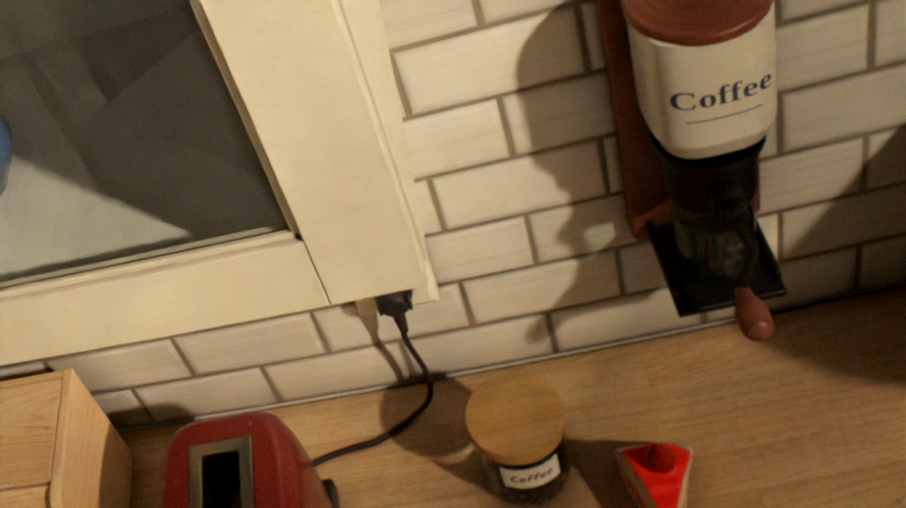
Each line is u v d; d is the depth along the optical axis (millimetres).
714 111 722
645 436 981
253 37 476
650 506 890
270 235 563
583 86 866
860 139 869
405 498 1041
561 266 1003
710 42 683
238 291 586
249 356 1137
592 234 972
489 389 975
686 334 1039
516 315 1054
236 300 591
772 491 889
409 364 1123
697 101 720
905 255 948
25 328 627
